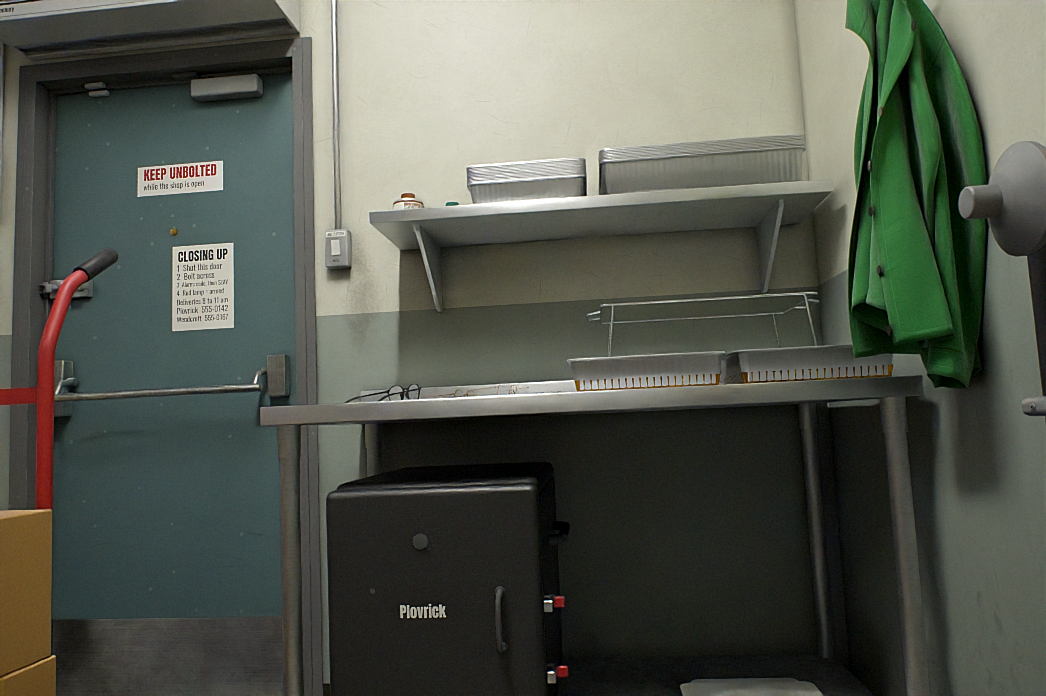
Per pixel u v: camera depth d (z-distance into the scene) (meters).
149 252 2.443
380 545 1.529
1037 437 1.121
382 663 1.506
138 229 2.455
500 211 1.940
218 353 2.388
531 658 1.480
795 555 2.098
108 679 2.320
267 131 2.444
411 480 1.608
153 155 2.475
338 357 2.277
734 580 2.107
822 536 2.032
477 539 1.512
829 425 2.123
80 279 1.364
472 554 1.510
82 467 2.395
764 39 2.246
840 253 1.957
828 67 1.967
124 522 2.365
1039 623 1.139
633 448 2.168
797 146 1.874
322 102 2.361
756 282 2.180
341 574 1.531
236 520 2.331
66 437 2.410
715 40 2.260
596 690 1.843
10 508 2.321
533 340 2.226
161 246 2.441
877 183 1.274
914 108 1.265
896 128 1.279
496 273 2.255
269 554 2.311
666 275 2.207
